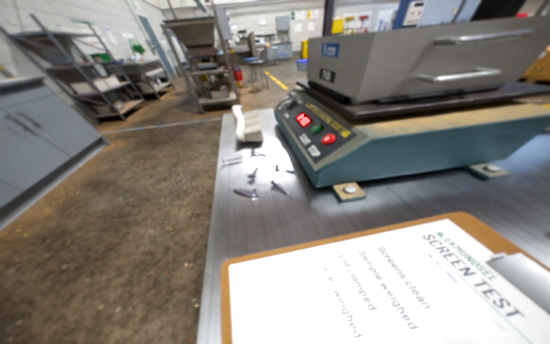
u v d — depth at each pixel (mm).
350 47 241
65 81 2507
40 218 1236
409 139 237
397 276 188
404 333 153
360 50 223
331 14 7700
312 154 292
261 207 287
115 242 1026
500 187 280
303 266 204
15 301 812
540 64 2552
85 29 3080
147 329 690
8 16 2031
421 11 3239
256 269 206
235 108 637
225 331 164
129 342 664
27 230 1156
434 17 8650
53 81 2346
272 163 387
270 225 258
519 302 163
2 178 1199
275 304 177
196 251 939
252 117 542
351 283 186
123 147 2078
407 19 3303
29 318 753
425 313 162
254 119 524
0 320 756
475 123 235
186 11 7283
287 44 8209
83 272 897
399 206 266
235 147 462
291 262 209
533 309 158
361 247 217
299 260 210
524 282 170
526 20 205
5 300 819
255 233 249
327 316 166
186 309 733
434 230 227
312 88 373
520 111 251
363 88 241
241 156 422
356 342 151
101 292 813
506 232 221
